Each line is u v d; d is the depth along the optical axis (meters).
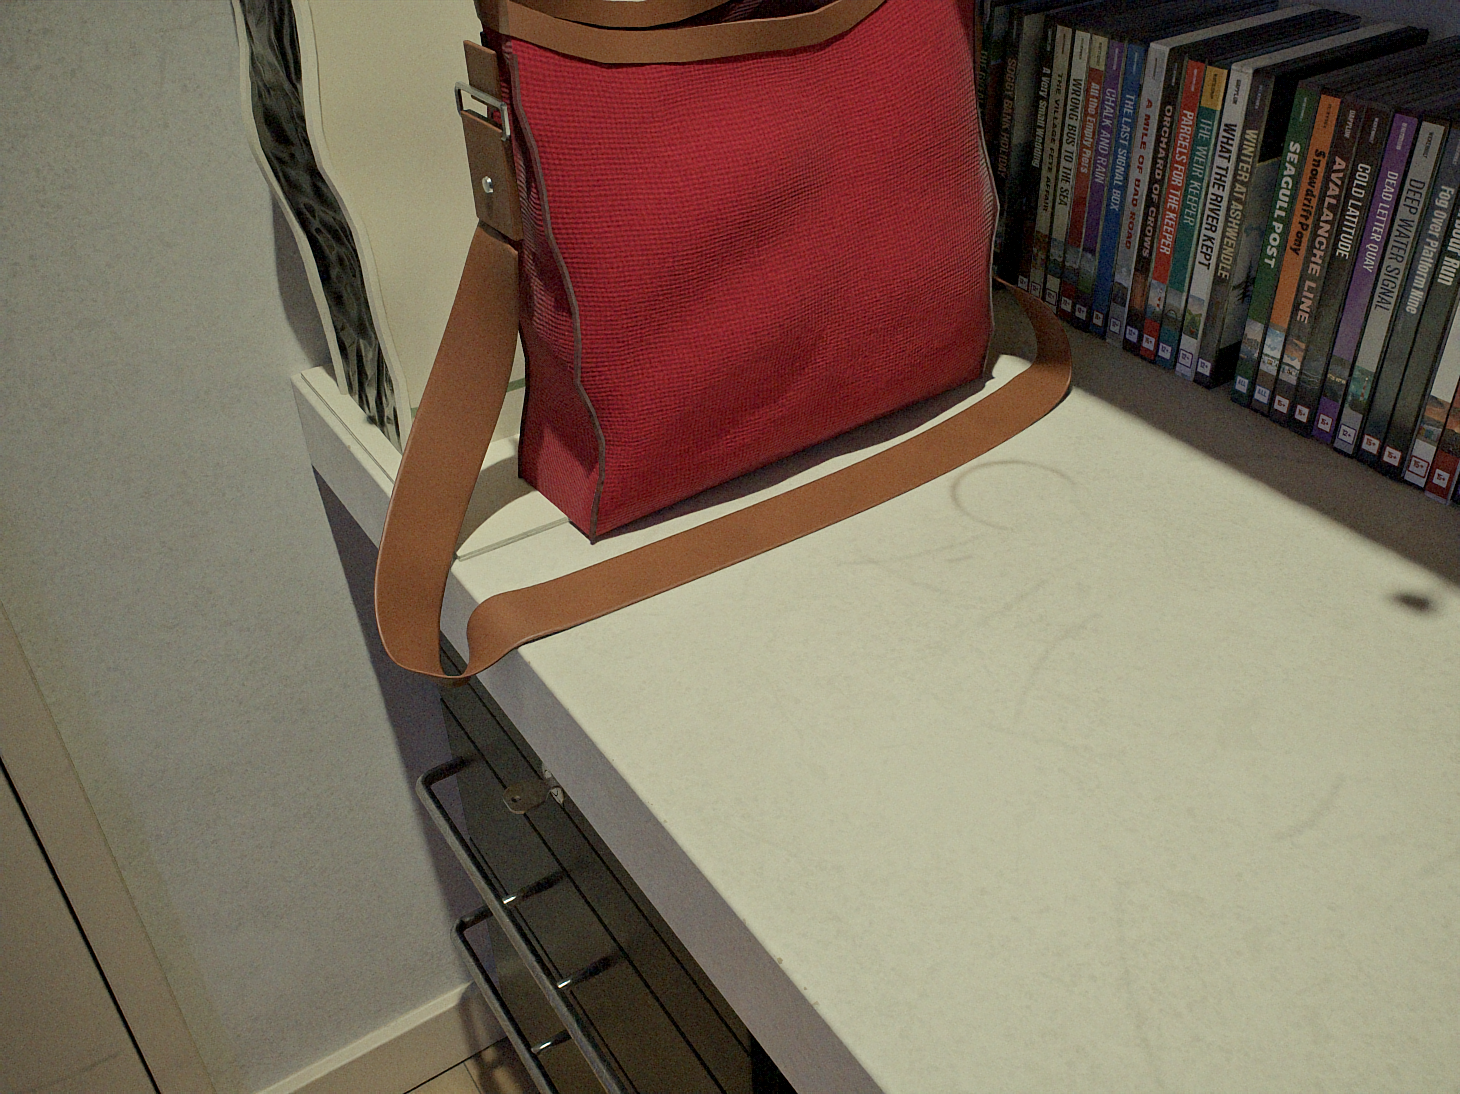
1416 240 0.671
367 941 1.157
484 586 0.672
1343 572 0.660
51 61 0.714
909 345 0.743
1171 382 0.826
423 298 0.718
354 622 0.991
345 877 1.107
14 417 0.789
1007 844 0.522
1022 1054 0.446
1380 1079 0.436
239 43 0.729
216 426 0.860
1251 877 0.505
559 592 0.663
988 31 0.868
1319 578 0.657
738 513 0.717
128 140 0.752
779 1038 0.506
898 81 0.681
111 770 0.937
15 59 0.705
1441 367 0.682
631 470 0.678
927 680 0.603
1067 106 0.832
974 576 0.667
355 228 0.686
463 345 0.674
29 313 0.766
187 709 0.947
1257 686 0.593
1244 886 0.502
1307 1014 0.456
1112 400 0.810
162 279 0.798
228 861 1.032
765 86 0.645
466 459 0.687
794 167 0.650
